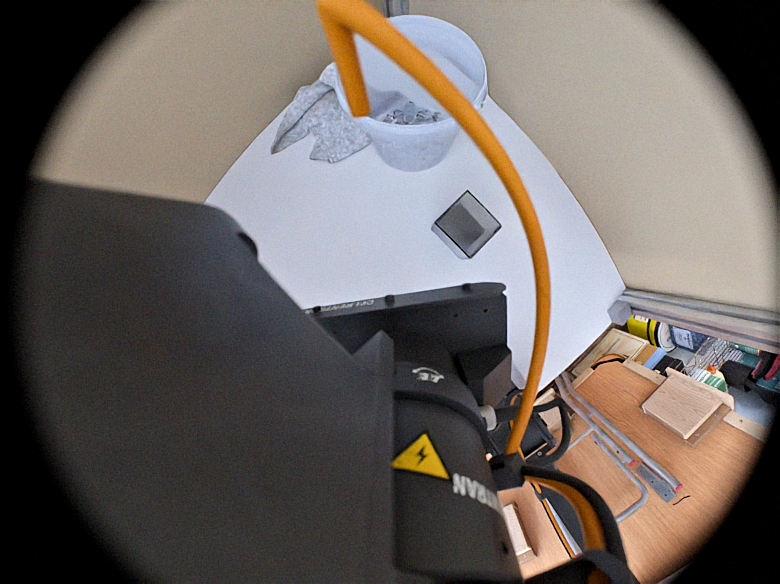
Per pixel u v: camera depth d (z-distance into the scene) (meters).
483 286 0.112
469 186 0.409
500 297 0.111
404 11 0.300
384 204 0.423
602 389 0.796
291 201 0.430
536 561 0.455
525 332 0.444
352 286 0.449
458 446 0.054
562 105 0.262
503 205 0.410
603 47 0.154
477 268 0.431
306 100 0.355
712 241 0.184
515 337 0.447
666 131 0.163
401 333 0.114
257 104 0.341
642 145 0.200
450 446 0.052
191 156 0.322
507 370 0.108
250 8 0.188
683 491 0.335
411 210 0.422
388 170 0.413
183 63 0.191
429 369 0.080
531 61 0.240
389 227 0.429
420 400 0.069
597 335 0.435
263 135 0.410
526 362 0.453
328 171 0.418
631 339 0.872
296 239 0.441
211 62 0.216
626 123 0.199
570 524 0.185
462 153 0.399
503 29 0.225
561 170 0.376
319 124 0.363
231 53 0.225
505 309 0.112
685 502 0.316
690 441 0.388
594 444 0.644
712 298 0.219
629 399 0.658
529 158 0.391
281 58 0.288
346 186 0.421
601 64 0.170
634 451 0.484
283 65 0.303
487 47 0.273
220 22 0.180
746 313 0.171
